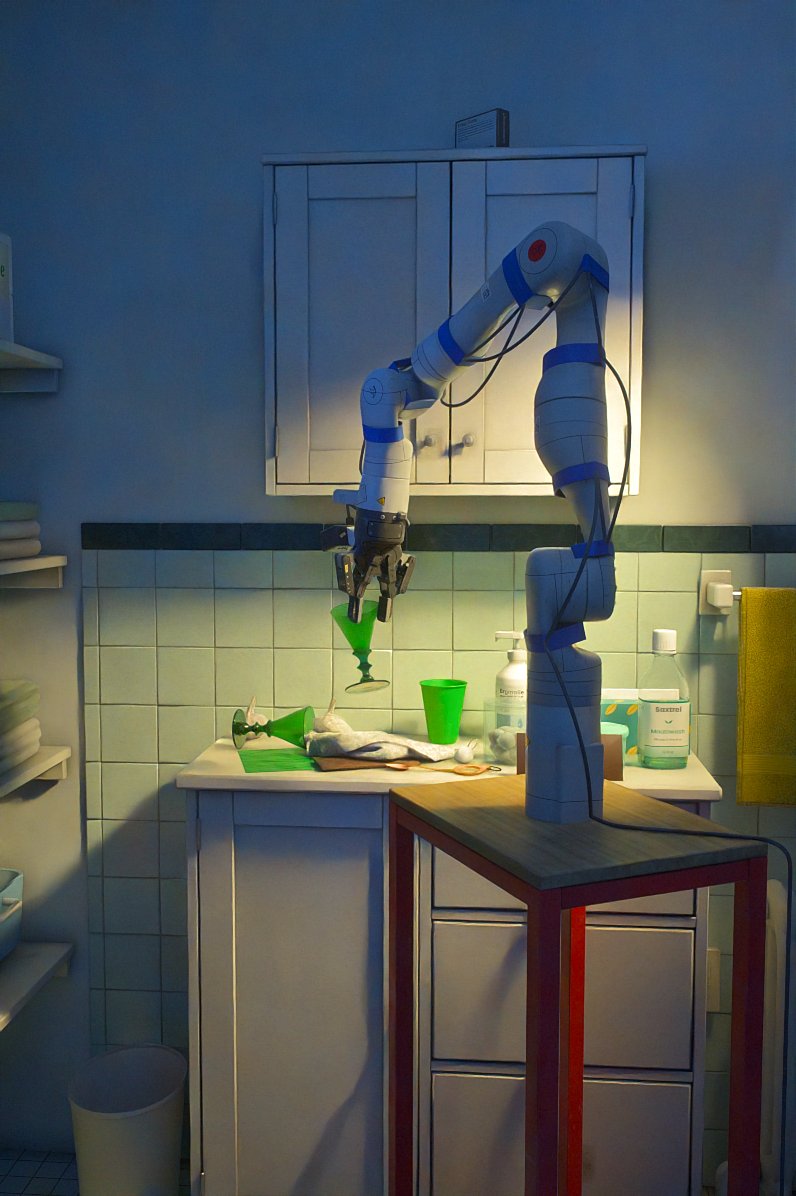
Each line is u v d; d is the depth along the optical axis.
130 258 2.107
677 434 2.044
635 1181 1.780
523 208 1.877
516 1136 1.792
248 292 2.092
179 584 2.139
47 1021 2.234
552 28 2.010
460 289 1.890
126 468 2.137
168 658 2.151
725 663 2.061
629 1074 1.770
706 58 1.991
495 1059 1.785
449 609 2.098
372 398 1.642
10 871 2.171
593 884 1.228
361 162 1.891
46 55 2.092
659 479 2.052
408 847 1.554
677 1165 1.772
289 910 1.803
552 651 1.380
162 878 2.187
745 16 1.981
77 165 2.102
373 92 2.046
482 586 2.089
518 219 1.879
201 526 2.124
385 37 2.037
